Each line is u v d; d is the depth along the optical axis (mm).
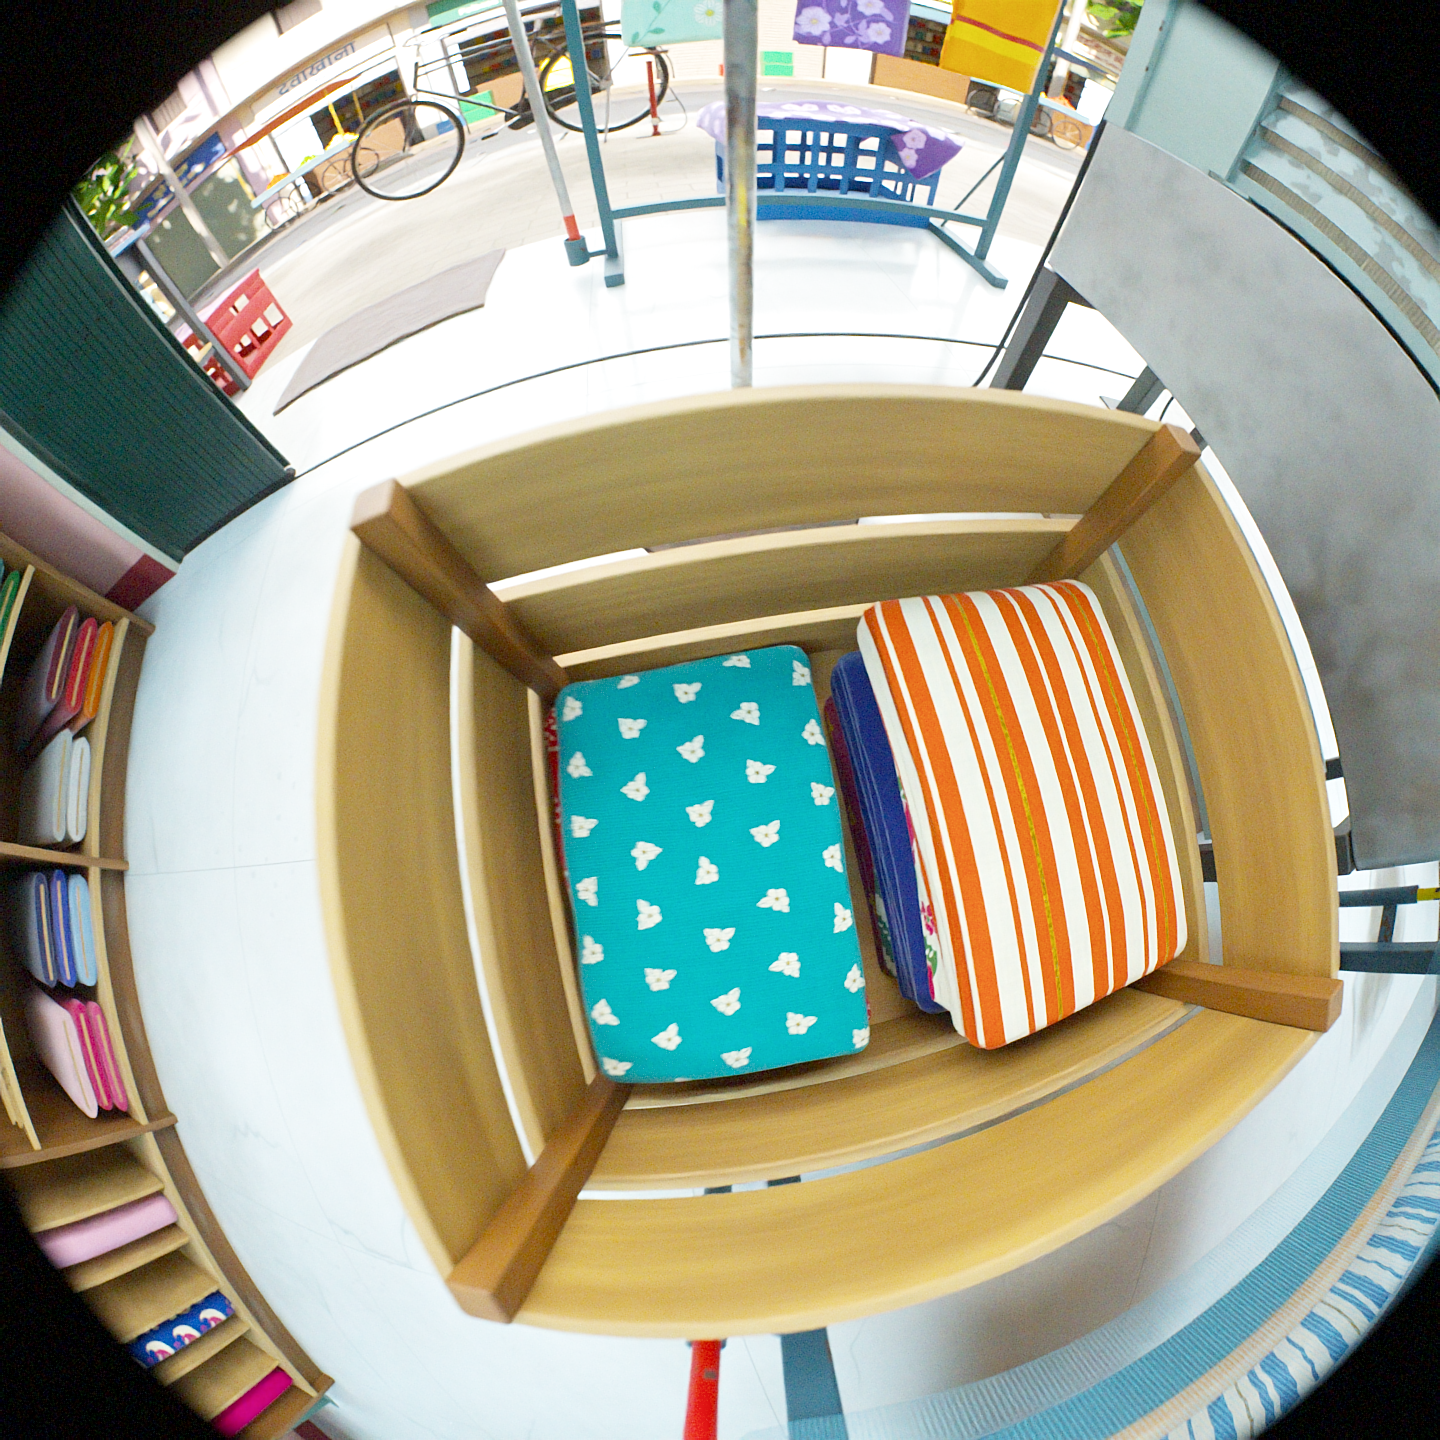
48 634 287
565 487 192
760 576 301
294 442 620
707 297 660
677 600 312
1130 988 263
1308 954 126
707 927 244
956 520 280
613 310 655
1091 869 210
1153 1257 281
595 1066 306
